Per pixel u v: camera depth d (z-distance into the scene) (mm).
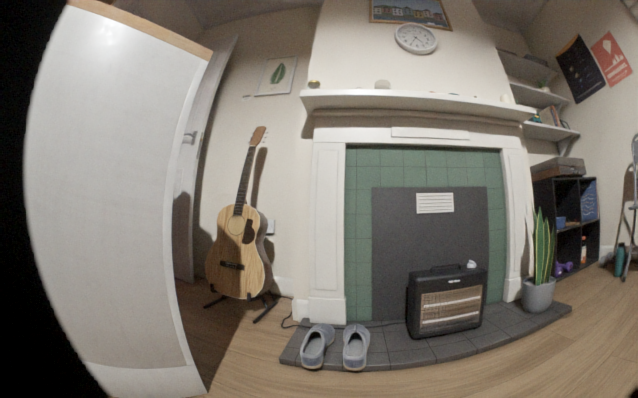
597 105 990
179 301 641
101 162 169
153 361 136
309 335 607
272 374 386
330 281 807
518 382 266
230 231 893
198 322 540
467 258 877
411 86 1097
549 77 1432
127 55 194
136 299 180
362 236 894
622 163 779
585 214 1106
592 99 1035
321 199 885
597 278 649
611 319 266
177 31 1225
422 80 1110
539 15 1386
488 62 1185
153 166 284
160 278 251
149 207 266
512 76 1592
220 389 239
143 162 263
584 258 960
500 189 965
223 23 1649
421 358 490
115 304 127
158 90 287
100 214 157
